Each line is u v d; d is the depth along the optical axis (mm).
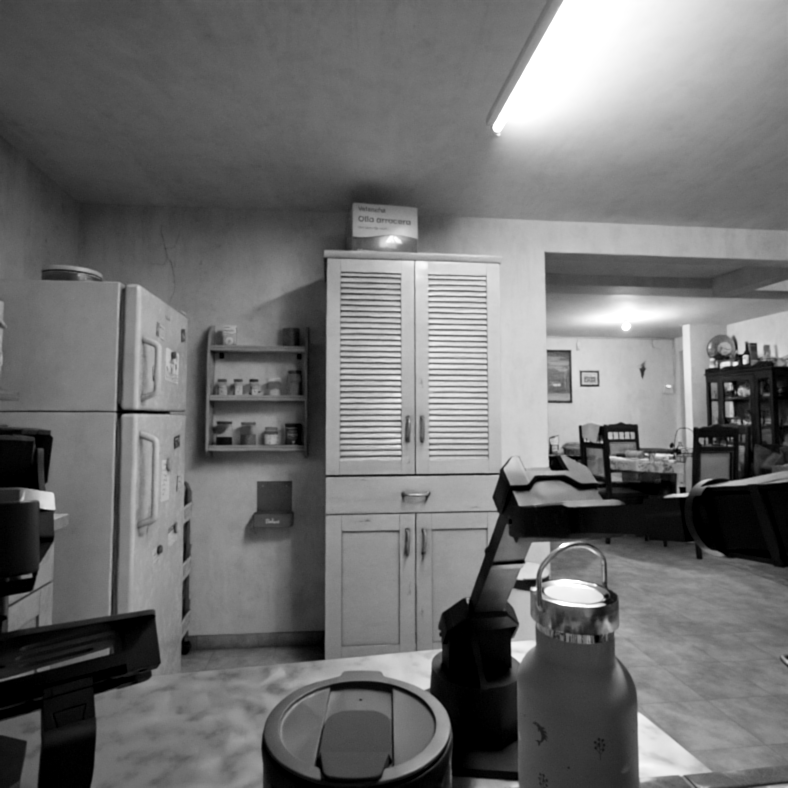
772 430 5225
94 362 1704
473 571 2357
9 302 1687
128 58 1614
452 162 2287
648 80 1723
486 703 652
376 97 1817
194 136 2068
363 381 2360
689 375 6306
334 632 2270
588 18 1454
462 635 697
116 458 1704
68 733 214
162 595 1977
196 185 2509
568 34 1515
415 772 217
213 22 1467
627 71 1678
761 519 261
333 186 2526
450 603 2337
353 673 300
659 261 3138
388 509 2327
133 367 1715
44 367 1686
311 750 233
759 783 390
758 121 1963
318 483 2747
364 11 1428
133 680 262
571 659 309
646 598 3367
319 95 1805
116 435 1708
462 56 1609
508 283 2922
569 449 6911
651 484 5506
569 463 537
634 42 1547
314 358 2785
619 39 1535
